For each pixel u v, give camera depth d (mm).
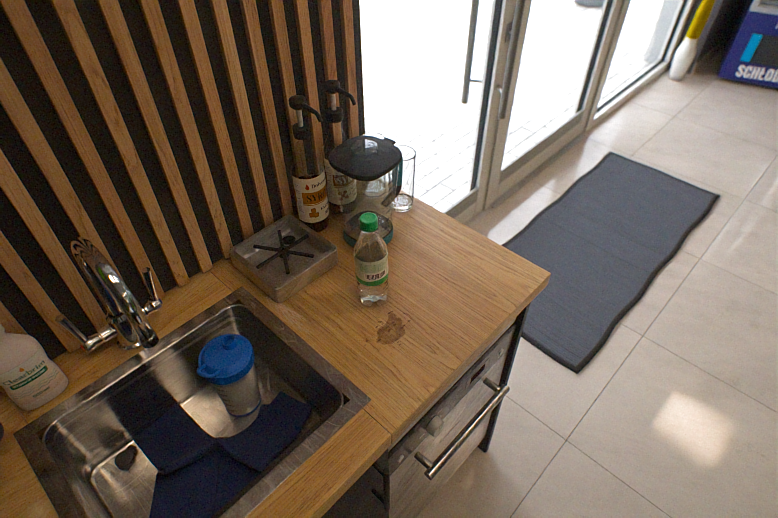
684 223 2523
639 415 1808
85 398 888
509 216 2588
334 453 815
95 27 736
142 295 1022
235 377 927
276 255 1080
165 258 1014
